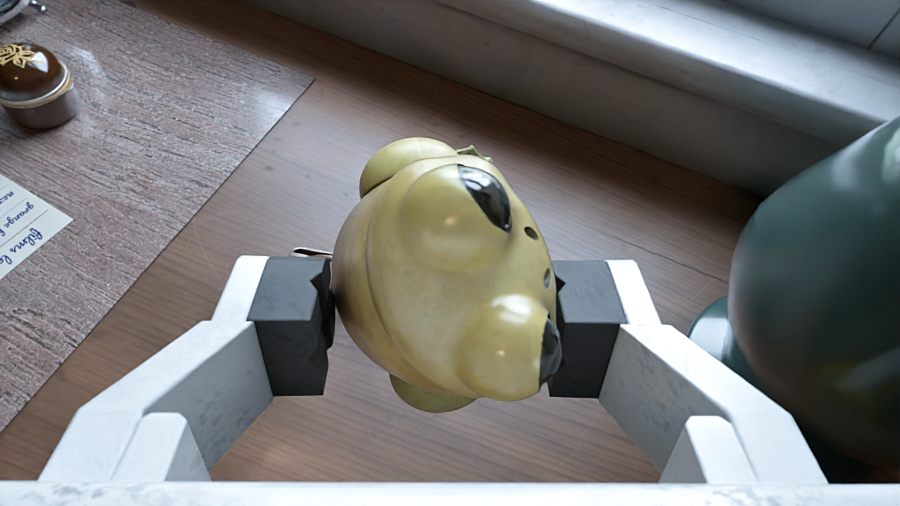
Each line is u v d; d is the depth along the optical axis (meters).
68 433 0.071
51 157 0.425
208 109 0.464
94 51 0.487
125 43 0.496
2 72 0.399
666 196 0.460
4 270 0.373
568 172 0.465
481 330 0.076
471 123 0.484
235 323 0.087
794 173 0.459
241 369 0.088
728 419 0.075
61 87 0.422
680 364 0.082
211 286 0.382
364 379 0.358
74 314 0.362
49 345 0.350
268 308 0.090
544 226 0.434
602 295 0.093
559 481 0.336
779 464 0.069
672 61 0.403
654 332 0.087
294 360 0.093
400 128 0.474
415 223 0.075
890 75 0.405
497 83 0.513
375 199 0.093
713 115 0.451
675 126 0.472
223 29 0.519
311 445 0.334
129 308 0.369
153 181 0.422
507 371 0.074
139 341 0.358
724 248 0.438
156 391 0.076
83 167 0.423
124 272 0.381
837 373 0.241
